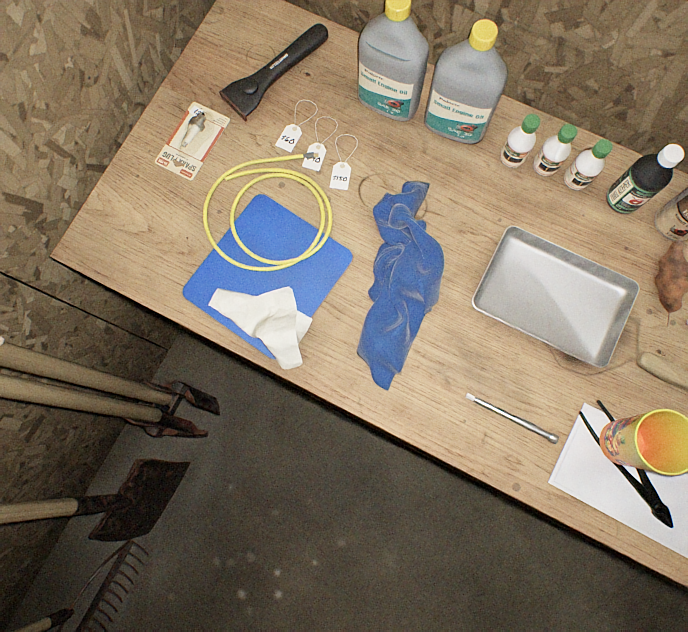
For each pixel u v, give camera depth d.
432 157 0.926
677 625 1.542
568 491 0.806
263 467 1.659
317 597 1.579
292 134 0.940
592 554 1.586
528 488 0.810
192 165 0.932
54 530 1.562
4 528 1.301
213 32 0.987
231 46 0.980
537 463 0.818
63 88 0.850
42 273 1.004
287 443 1.672
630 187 0.827
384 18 0.760
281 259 0.890
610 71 0.822
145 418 1.306
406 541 1.605
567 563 1.583
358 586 1.583
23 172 0.853
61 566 1.613
